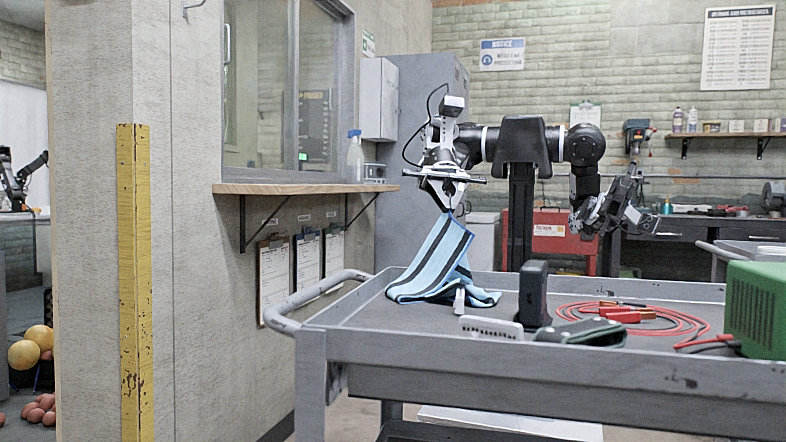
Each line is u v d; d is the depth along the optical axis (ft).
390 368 2.295
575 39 13.525
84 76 4.546
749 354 2.135
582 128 4.385
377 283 3.455
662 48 12.971
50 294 9.725
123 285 4.540
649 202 13.281
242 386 6.166
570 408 2.138
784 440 1.973
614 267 11.435
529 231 4.651
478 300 3.180
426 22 13.983
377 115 9.352
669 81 12.968
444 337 2.093
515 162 4.685
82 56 4.539
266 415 6.721
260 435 6.598
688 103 12.883
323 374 2.201
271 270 6.557
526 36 13.878
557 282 3.557
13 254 16.181
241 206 5.979
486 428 4.307
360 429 7.557
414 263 3.438
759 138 12.393
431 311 3.009
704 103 12.784
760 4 12.330
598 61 13.403
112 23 4.428
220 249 5.658
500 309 3.086
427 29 14.117
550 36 13.695
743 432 2.002
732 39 12.508
